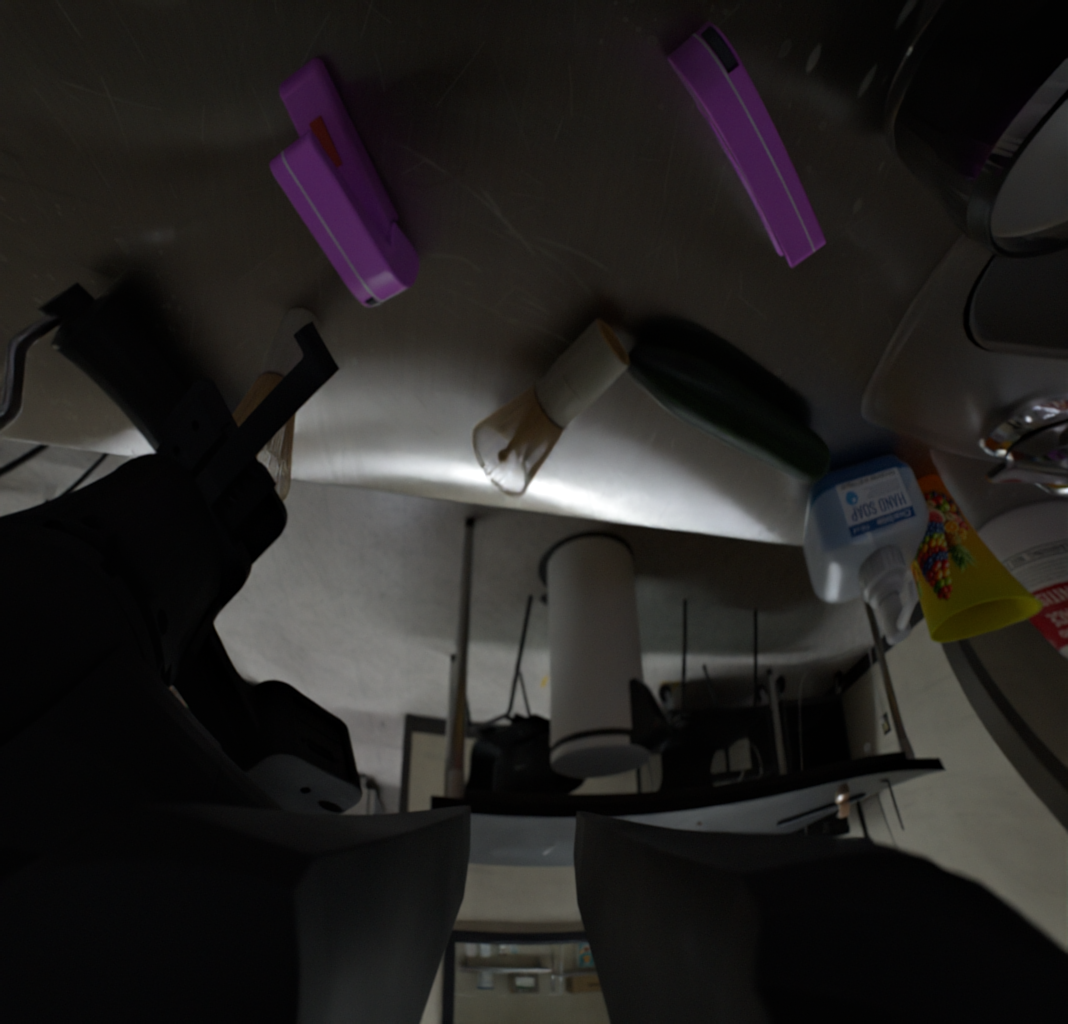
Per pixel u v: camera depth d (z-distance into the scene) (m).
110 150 0.241
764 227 0.284
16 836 0.065
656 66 0.224
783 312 0.325
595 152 0.263
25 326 0.317
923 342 0.325
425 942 0.070
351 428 0.402
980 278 0.294
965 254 0.277
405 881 0.063
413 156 0.263
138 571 0.109
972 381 0.347
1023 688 2.152
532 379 0.373
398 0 0.202
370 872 0.053
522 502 0.459
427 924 0.071
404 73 0.228
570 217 0.291
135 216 0.264
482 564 2.163
